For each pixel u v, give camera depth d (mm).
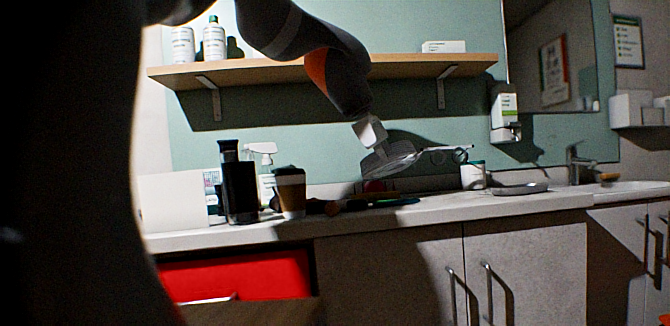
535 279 805
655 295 1017
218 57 1002
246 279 679
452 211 728
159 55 1071
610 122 1406
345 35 806
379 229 701
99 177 268
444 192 1180
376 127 925
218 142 775
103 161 271
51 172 230
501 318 797
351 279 720
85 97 244
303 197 736
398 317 748
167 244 625
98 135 262
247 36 700
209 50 992
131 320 272
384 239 725
